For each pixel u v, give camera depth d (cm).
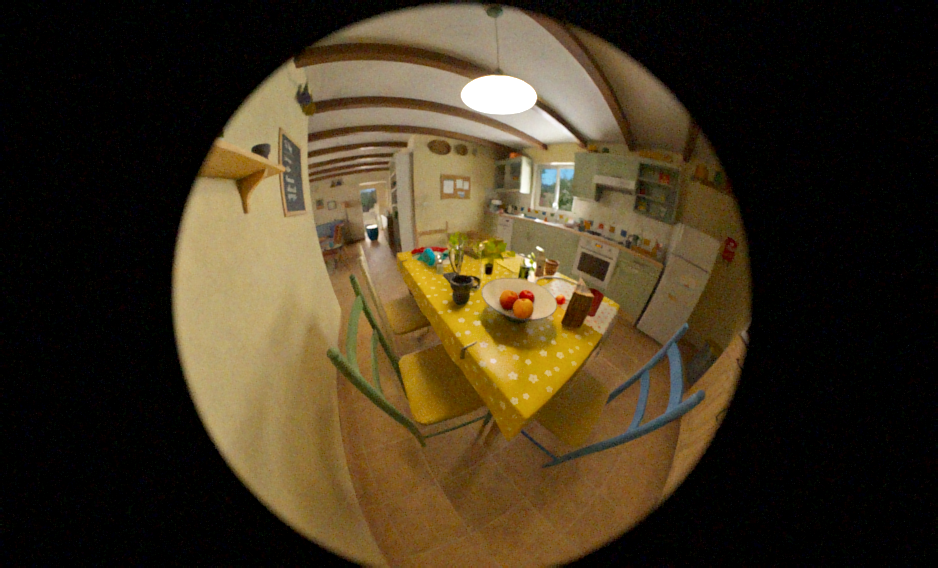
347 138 165.9
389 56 34.2
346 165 303.7
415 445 69.6
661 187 91.6
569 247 216.8
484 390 41.8
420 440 58.3
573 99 75.4
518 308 51.6
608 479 35.0
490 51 40.1
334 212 437.8
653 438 41.2
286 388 38.0
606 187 156.3
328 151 176.7
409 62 44.8
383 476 50.1
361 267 65.4
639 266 131.5
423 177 261.6
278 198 50.0
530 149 254.0
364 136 178.1
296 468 18.7
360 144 201.8
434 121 169.4
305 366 59.6
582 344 45.2
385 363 120.1
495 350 45.5
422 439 59.6
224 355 14.0
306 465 23.7
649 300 132.1
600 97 54.8
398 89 84.0
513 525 28.3
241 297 26.1
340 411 73.9
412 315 106.3
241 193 21.1
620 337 136.6
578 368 38.7
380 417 81.8
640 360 104.3
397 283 239.5
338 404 76.7
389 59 37.2
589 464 48.3
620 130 80.7
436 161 256.2
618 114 58.4
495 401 37.3
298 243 79.6
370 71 48.3
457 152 263.9
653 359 34.7
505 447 69.2
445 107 126.3
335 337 121.9
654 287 130.6
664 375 79.7
